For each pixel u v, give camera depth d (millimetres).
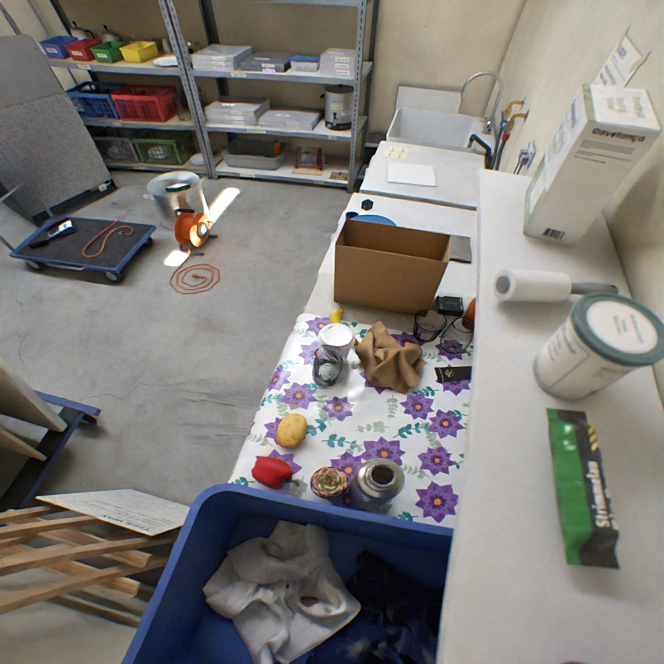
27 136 2368
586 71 947
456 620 320
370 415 954
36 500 1595
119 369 2036
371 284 1066
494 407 457
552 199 579
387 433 925
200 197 2645
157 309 2298
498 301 562
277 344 2149
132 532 1295
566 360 411
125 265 2541
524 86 1589
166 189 2653
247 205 2958
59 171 2657
